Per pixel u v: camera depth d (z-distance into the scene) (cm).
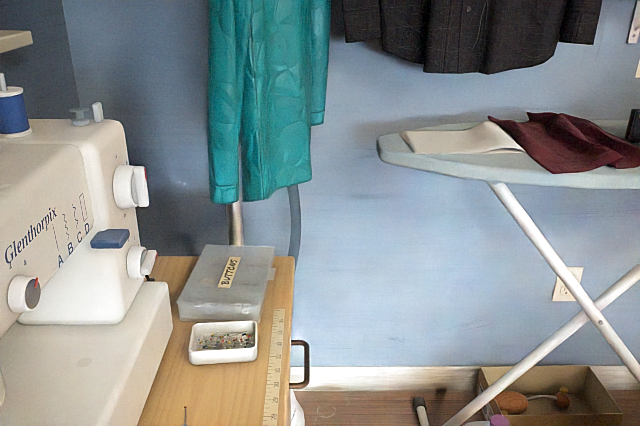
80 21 125.0
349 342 163.5
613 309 159.9
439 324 161.3
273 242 149.2
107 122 59.4
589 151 102.0
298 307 158.1
